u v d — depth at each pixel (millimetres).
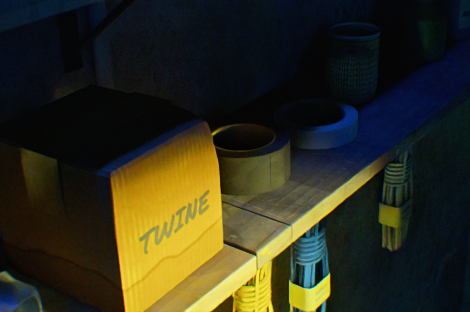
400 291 1847
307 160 953
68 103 756
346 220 1507
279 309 1372
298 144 985
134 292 673
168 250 699
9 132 698
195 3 986
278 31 1155
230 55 1073
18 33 777
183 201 700
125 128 695
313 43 1245
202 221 734
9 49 773
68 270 698
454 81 1174
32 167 668
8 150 684
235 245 788
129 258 657
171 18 957
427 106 1091
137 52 922
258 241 791
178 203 695
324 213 870
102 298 685
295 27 1191
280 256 1328
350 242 1547
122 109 735
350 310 1630
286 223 821
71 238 675
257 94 1151
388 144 985
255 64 1128
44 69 815
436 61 1258
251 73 1125
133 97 762
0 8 458
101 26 782
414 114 1067
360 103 1104
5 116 789
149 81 952
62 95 844
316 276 1310
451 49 1309
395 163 1456
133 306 677
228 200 871
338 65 1083
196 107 1040
